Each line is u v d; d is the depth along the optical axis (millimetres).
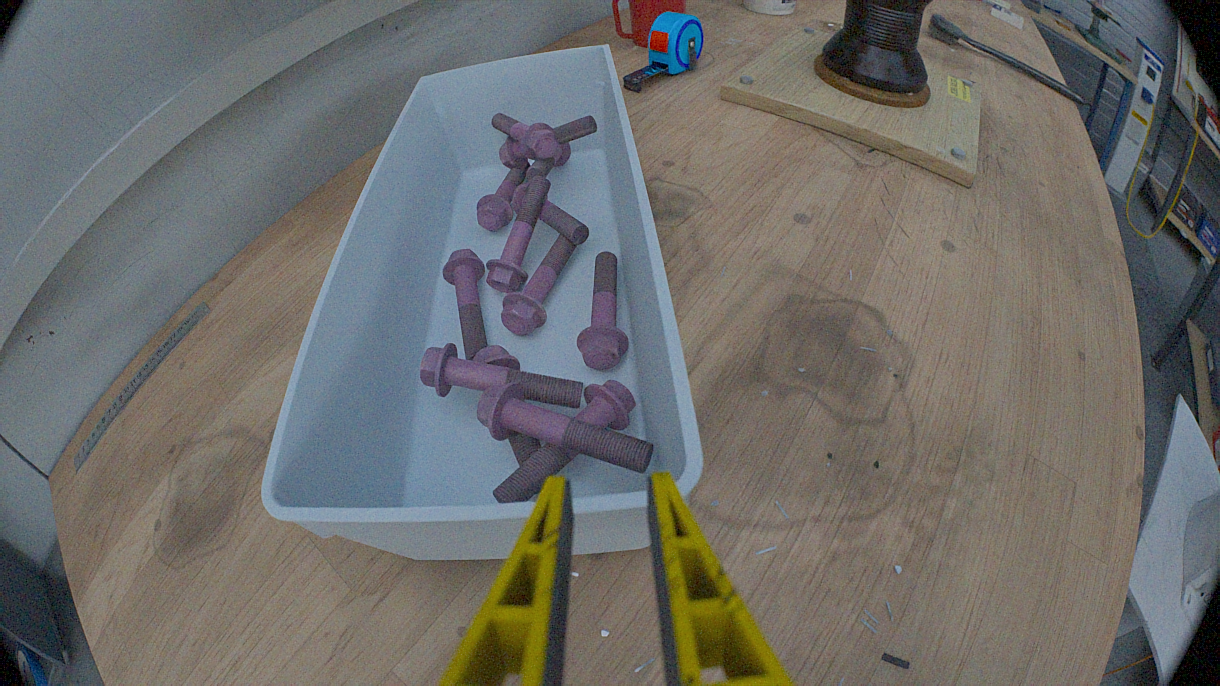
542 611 69
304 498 162
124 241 303
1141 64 1029
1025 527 186
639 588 205
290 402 166
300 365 177
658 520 91
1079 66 1670
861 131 387
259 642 194
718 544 213
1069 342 246
